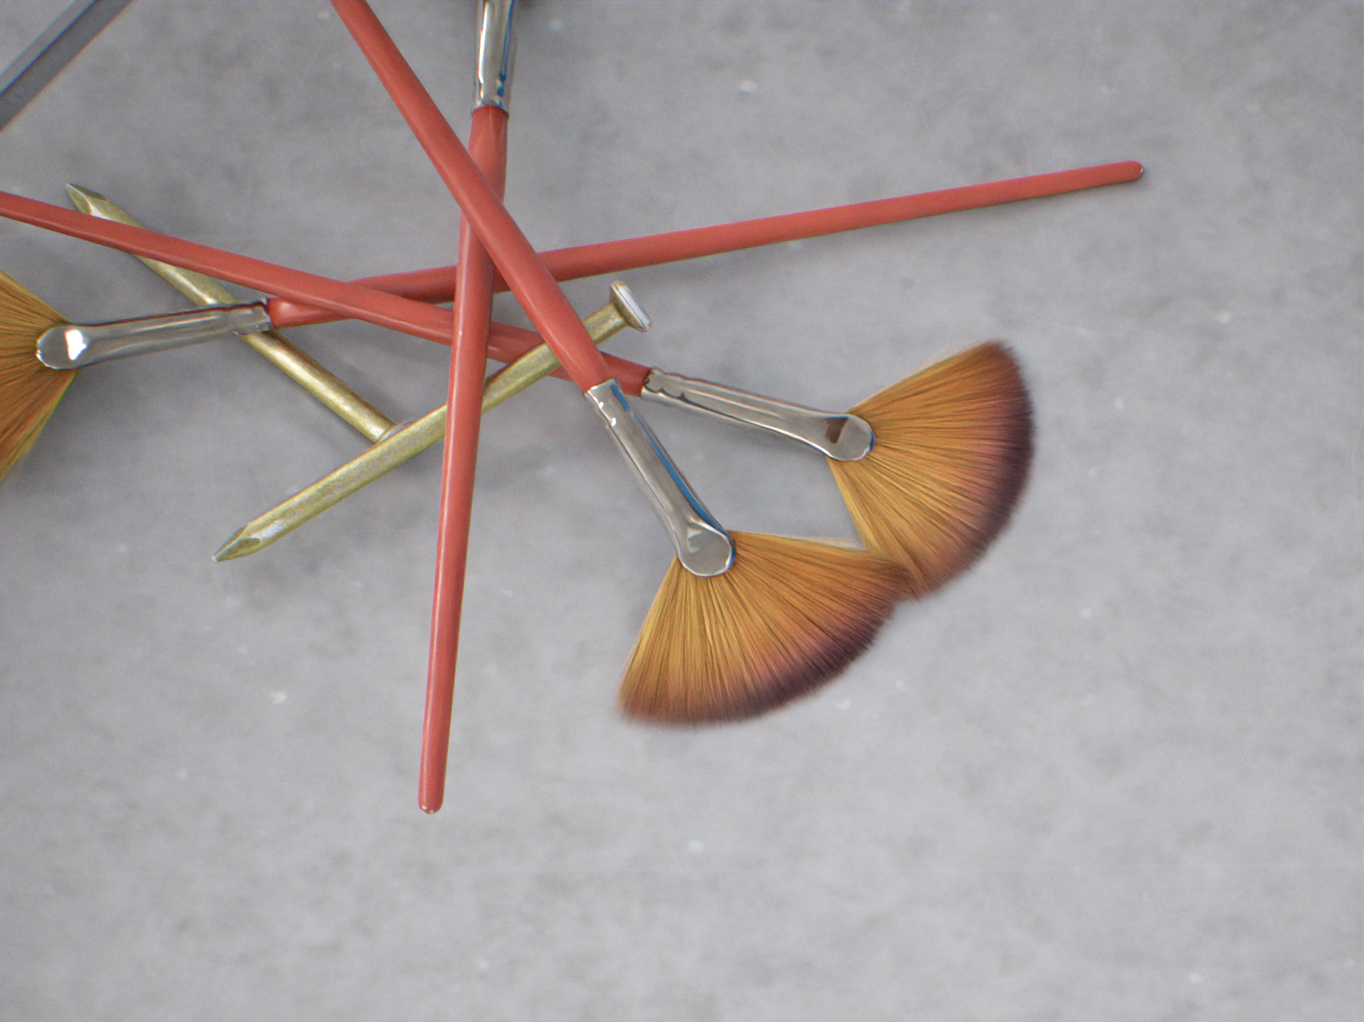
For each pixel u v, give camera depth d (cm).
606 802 57.1
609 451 59.0
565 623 58.1
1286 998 55.6
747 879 56.6
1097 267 59.6
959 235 59.9
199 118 61.2
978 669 57.5
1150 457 58.5
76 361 58.7
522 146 60.8
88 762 57.7
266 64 61.5
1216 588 57.7
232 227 60.6
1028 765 57.0
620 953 56.4
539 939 56.5
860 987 56.0
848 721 57.4
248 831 57.3
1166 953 55.9
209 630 58.3
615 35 61.3
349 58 61.5
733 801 57.0
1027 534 58.2
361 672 58.0
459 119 61.0
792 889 56.5
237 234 60.5
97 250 60.6
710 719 57.3
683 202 60.3
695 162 60.5
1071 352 59.1
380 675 58.0
